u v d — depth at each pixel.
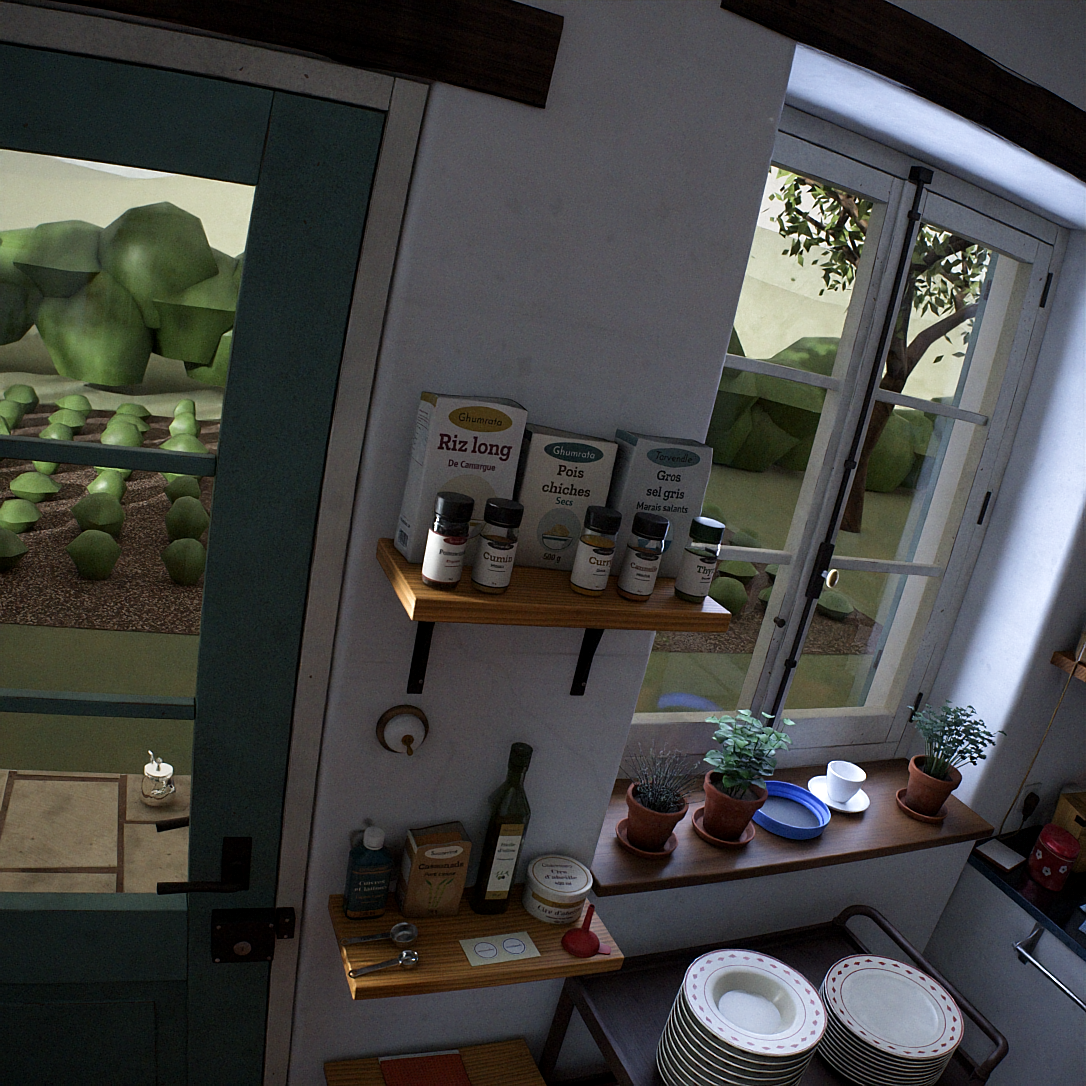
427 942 1.261
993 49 1.249
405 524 1.093
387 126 0.989
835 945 1.712
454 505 0.989
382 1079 1.408
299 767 1.229
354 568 1.160
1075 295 1.823
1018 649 1.921
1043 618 1.868
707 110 1.119
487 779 1.350
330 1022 1.409
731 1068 1.184
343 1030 1.426
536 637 1.296
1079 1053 1.649
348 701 1.218
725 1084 1.193
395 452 1.126
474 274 1.085
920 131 1.412
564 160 1.076
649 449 1.156
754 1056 1.172
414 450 1.082
